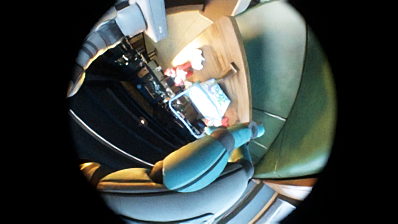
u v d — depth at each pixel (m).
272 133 0.587
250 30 0.252
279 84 0.322
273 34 0.192
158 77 5.288
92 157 0.605
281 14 0.110
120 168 1.011
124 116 2.526
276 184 0.227
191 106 4.847
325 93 0.060
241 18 0.232
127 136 2.025
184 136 11.634
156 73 5.103
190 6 0.343
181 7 0.321
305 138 0.115
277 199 0.261
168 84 3.654
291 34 0.136
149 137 3.361
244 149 0.051
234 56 0.187
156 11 0.149
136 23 0.162
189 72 0.455
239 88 0.260
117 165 0.964
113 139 1.398
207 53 0.252
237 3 0.256
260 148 0.947
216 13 0.398
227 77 0.244
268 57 0.284
